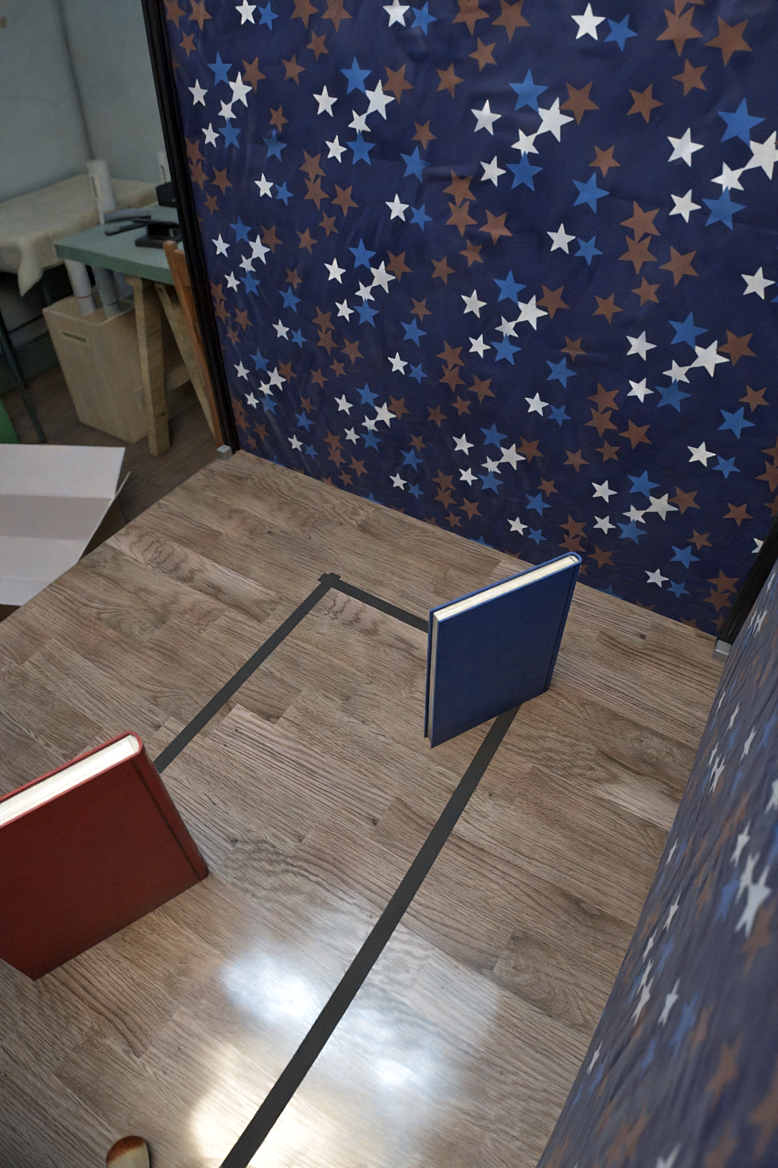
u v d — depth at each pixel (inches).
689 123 21.97
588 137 24.02
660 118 22.36
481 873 26.11
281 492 43.60
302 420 41.83
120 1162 17.94
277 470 45.32
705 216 23.53
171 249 61.38
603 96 22.88
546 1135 19.60
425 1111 20.22
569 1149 15.92
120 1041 21.58
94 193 85.44
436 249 30.15
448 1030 22.05
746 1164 6.51
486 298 30.30
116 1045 21.48
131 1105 20.12
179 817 22.80
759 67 19.82
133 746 19.66
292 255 34.62
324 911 25.08
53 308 89.47
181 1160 18.99
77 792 18.72
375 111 27.65
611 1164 11.65
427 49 24.98
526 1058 21.34
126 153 101.51
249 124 31.17
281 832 27.37
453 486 38.31
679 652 33.95
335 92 28.01
